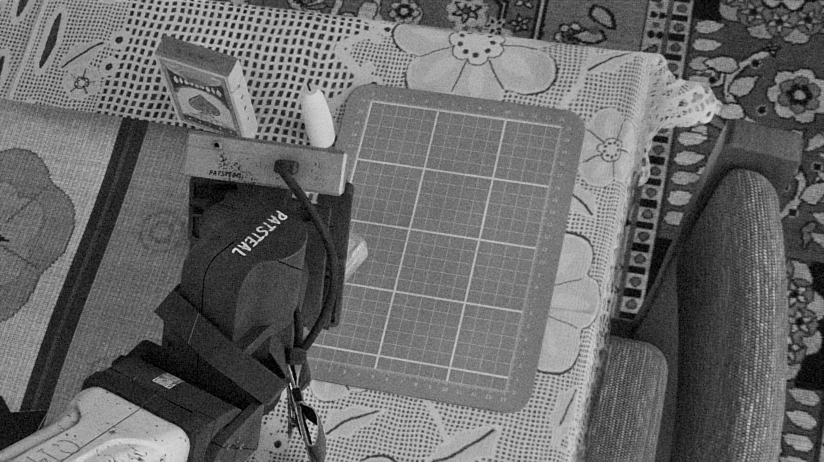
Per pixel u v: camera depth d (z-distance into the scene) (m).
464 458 1.194
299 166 1.008
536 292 1.234
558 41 2.188
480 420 1.205
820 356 1.928
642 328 1.514
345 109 1.336
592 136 1.283
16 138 1.392
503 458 1.189
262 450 1.230
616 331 1.555
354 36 1.368
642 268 2.026
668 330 1.503
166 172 1.347
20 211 1.360
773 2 2.145
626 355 1.513
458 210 1.276
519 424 1.196
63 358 1.295
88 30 1.426
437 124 1.313
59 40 1.428
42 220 1.352
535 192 1.269
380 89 1.337
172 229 1.323
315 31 1.378
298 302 1.047
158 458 0.905
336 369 1.242
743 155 1.228
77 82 1.407
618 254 1.340
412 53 1.349
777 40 2.120
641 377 1.501
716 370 1.191
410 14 2.254
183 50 1.286
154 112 1.378
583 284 1.232
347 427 1.223
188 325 0.959
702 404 1.208
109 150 1.367
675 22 2.163
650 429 1.488
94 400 0.927
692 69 2.128
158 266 1.312
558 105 1.301
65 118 1.390
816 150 2.042
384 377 1.231
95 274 1.320
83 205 1.350
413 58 1.347
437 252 1.265
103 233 1.335
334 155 1.004
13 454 0.862
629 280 2.023
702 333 1.248
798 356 1.934
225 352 0.955
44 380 1.290
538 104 1.306
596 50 1.313
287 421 1.235
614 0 2.197
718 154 1.241
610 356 1.515
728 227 1.220
